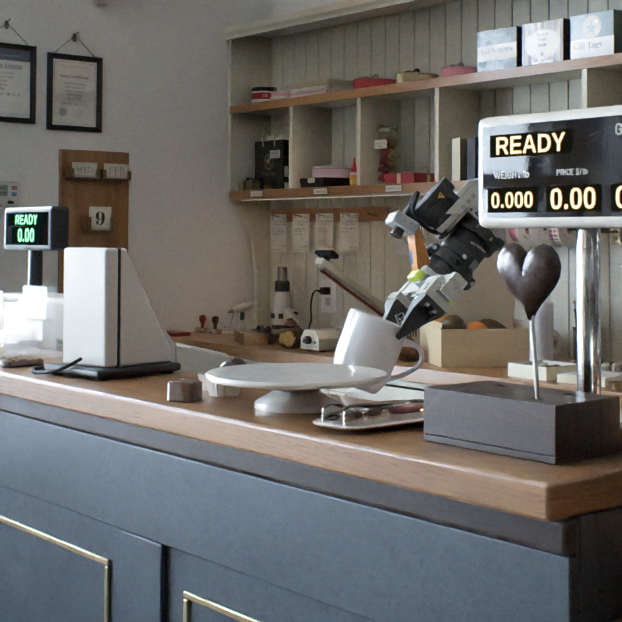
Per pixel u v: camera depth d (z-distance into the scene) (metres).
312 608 1.086
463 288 1.540
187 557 1.240
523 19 3.725
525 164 1.158
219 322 4.548
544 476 0.870
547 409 0.920
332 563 1.054
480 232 1.615
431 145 4.016
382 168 4.022
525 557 0.889
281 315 4.398
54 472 1.446
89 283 1.469
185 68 4.477
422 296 1.549
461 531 0.939
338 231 4.367
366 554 1.021
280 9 4.685
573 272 3.554
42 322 1.994
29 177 4.069
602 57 3.255
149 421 1.244
